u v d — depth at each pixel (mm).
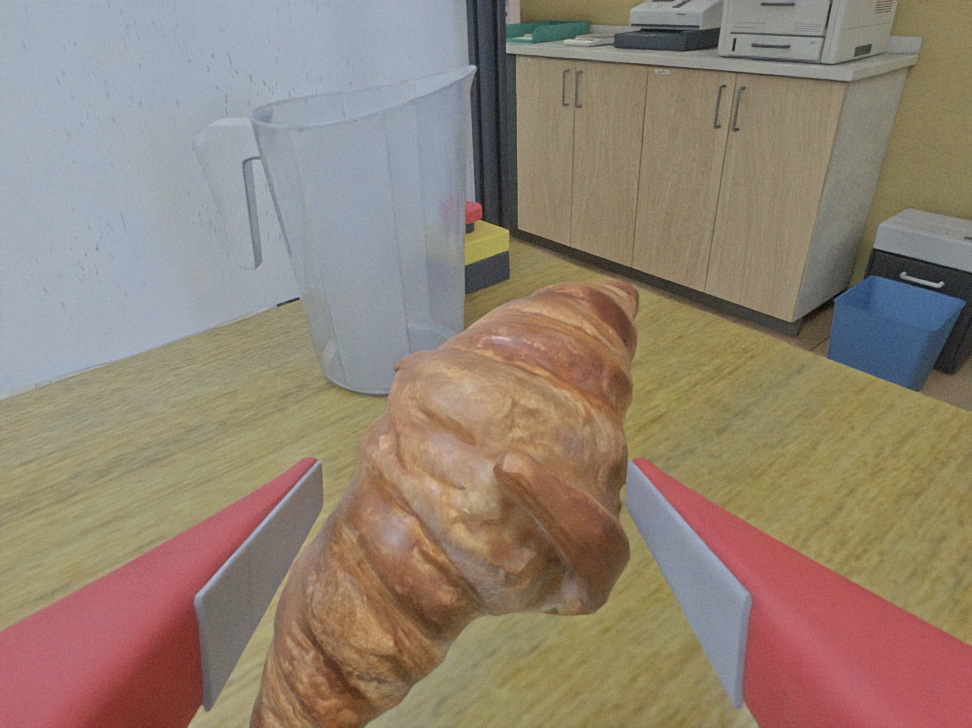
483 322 169
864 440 433
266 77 561
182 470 433
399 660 142
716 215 2302
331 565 146
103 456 449
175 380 533
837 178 2032
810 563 97
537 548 140
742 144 2132
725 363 524
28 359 527
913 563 343
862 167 2131
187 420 483
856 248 2380
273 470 429
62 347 538
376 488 149
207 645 89
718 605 98
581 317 166
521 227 3132
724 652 96
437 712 284
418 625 142
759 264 2244
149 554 99
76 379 540
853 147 2024
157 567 95
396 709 285
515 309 169
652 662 300
